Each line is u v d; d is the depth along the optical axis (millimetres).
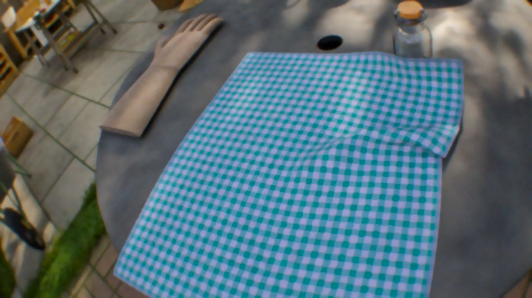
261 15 666
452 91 390
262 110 483
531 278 814
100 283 1419
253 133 461
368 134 370
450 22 478
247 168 426
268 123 463
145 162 500
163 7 3209
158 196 446
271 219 370
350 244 323
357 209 344
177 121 535
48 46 3676
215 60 612
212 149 468
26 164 2390
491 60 403
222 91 542
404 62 408
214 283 342
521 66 376
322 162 379
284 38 584
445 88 396
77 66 3222
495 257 258
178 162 474
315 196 370
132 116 558
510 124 335
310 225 350
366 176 364
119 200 468
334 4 608
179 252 380
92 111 2441
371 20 541
